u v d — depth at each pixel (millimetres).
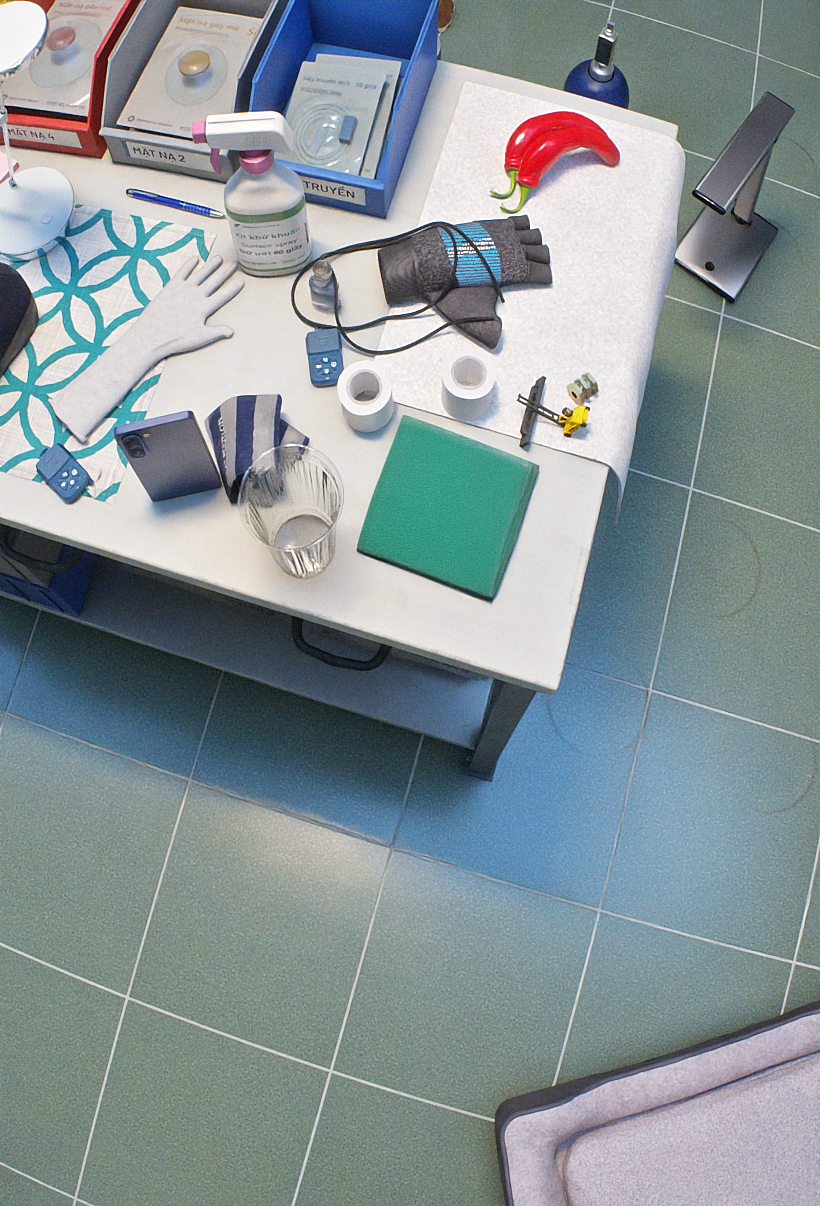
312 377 1101
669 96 2300
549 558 1062
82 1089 1754
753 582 1996
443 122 1201
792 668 1953
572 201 1168
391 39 1195
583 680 1948
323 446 1093
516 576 1057
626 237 1151
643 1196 1598
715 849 1868
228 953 1822
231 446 1044
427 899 1848
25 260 1149
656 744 1917
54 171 1164
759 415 2086
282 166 1012
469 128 1195
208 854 1867
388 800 1893
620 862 1863
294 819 1884
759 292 2161
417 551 1053
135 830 1877
